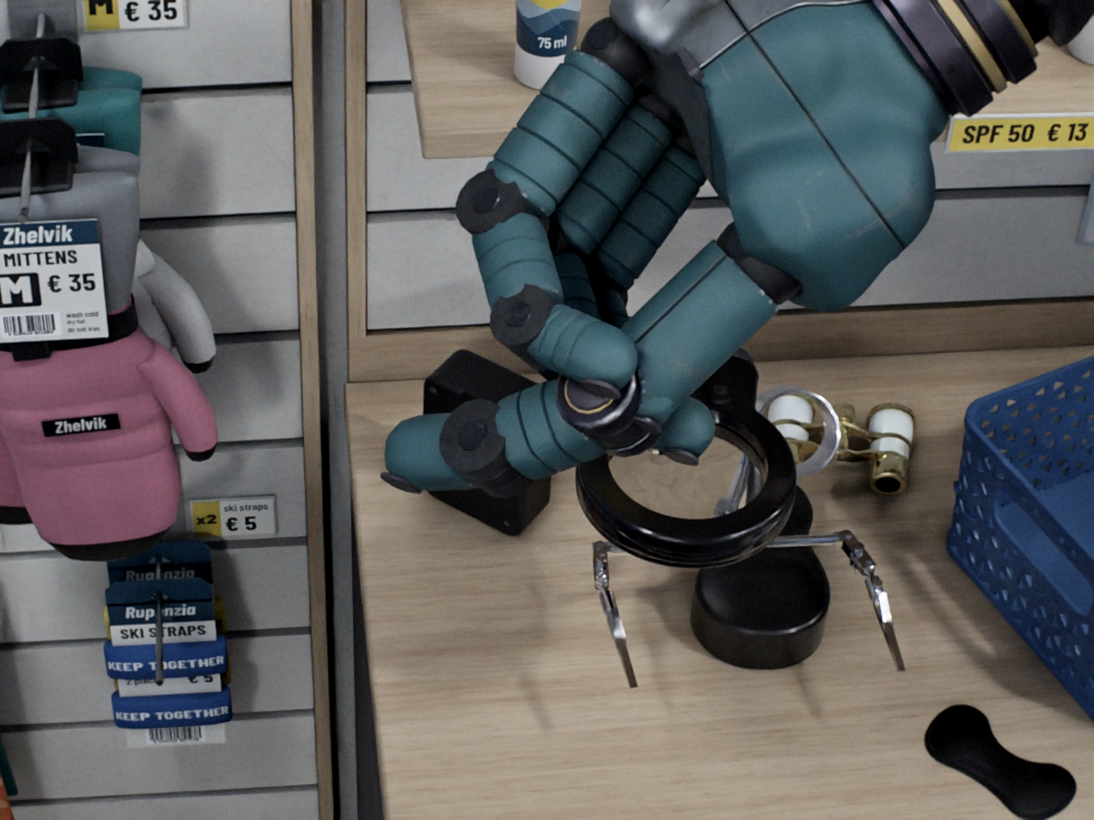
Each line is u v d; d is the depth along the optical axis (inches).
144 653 60.78
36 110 46.60
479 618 52.67
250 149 52.92
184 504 61.02
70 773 68.77
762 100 31.90
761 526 44.83
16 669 64.98
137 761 68.73
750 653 51.45
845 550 50.89
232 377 57.97
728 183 32.06
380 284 56.41
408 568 53.74
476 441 33.76
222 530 61.76
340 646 67.18
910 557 54.78
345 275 57.03
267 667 66.30
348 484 62.36
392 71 51.88
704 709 50.93
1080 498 56.24
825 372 59.70
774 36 31.71
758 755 50.00
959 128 45.99
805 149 31.92
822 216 31.74
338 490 62.47
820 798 49.16
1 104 48.23
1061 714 51.22
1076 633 52.80
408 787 48.88
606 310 35.60
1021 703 51.43
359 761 67.10
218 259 55.15
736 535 44.58
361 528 54.65
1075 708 51.37
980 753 49.99
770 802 49.02
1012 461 54.80
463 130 44.59
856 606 53.50
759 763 49.83
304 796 71.03
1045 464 55.65
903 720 50.92
